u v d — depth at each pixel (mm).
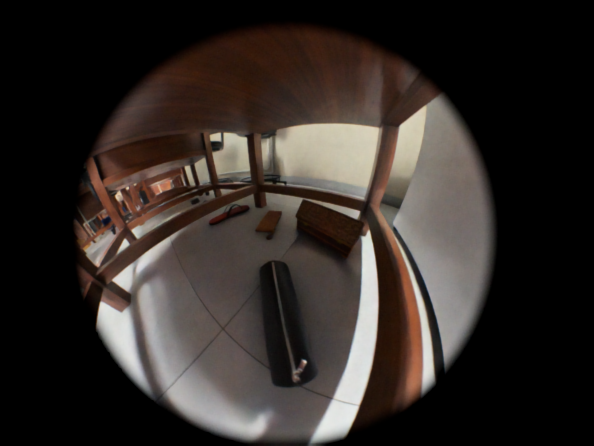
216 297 204
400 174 572
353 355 105
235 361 105
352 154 727
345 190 942
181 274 240
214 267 276
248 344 133
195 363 82
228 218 529
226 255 317
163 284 199
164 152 358
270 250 338
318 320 171
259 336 148
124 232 238
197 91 63
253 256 317
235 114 181
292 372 68
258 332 154
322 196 406
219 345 123
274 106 168
